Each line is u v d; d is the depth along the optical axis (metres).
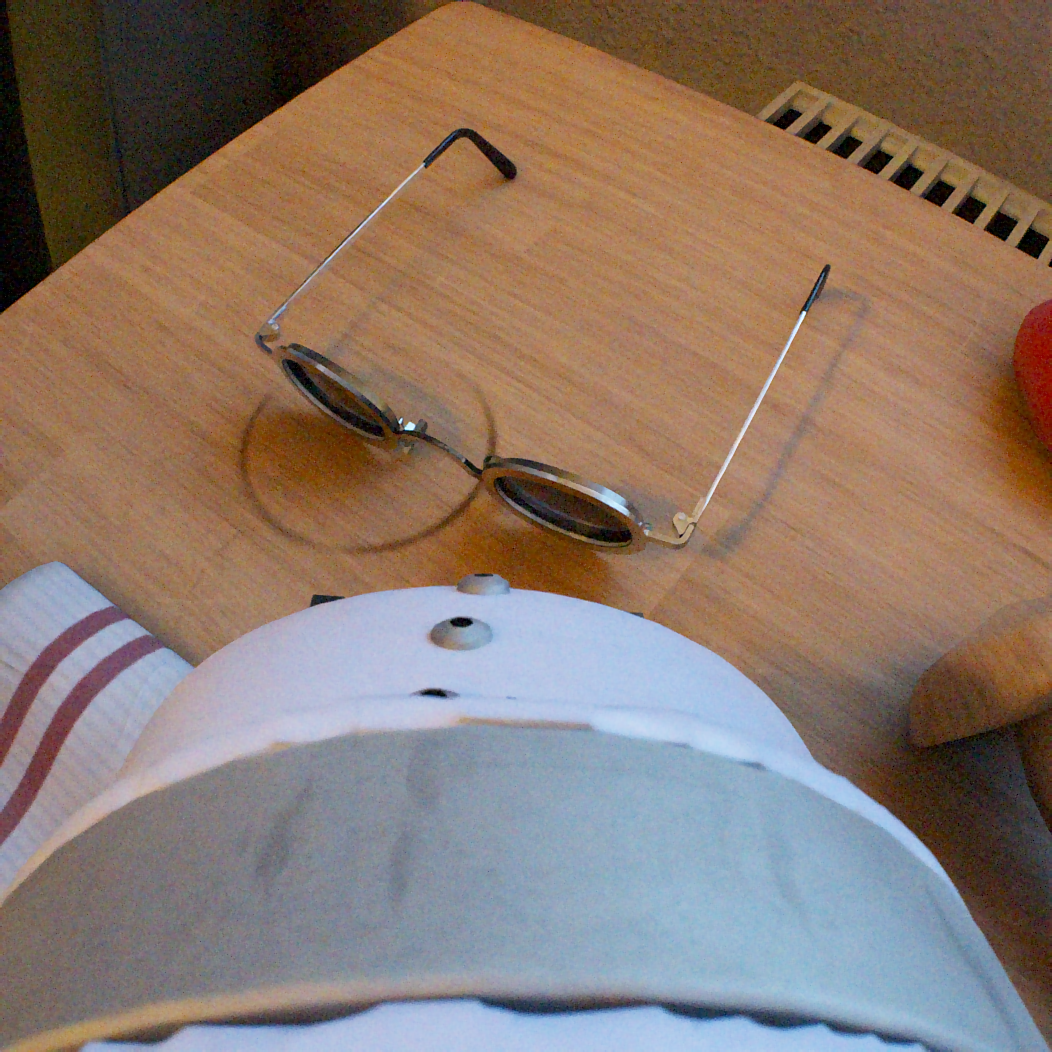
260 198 0.351
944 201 0.446
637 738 0.057
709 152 0.358
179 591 0.270
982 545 0.272
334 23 0.723
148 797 0.055
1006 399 0.298
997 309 0.318
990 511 0.277
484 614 0.099
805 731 0.246
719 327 0.314
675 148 0.360
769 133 0.365
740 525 0.277
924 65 0.460
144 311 0.324
